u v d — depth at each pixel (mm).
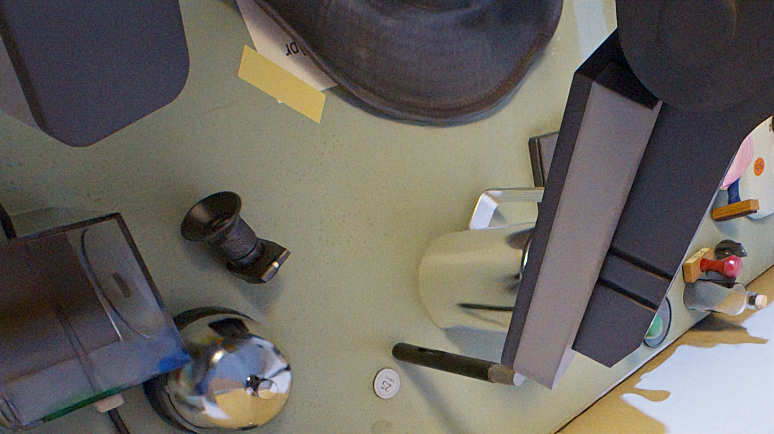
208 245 446
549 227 66
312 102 478
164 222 425
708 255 894
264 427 498
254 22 441
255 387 423
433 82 539
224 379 422
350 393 546
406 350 556
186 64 97
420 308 581
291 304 495
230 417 432
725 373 840
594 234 65
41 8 76
